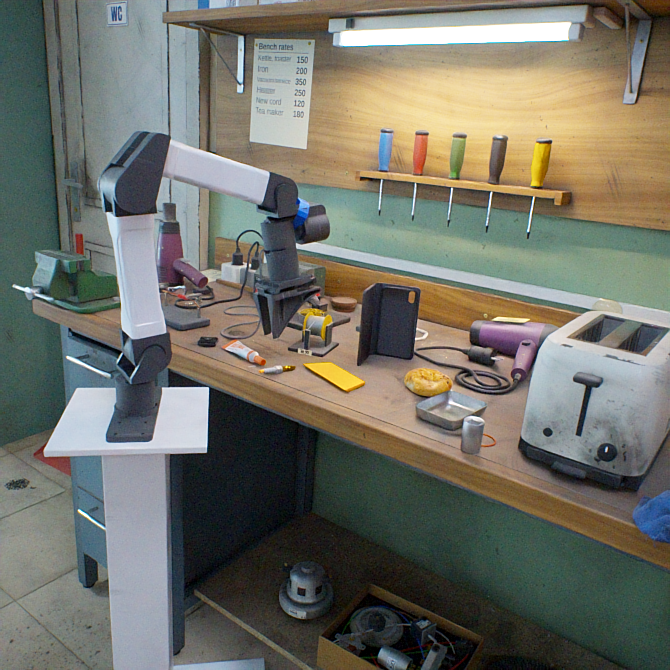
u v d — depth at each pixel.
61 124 2.285
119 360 1.044
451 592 1.646
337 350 1.310
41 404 2.651
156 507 1.062
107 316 1.424
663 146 1.179
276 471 1.828
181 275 1.732
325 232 1.129
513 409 1.078
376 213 1.617
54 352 2.640
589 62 1.224
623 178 1.232
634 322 0.970
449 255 1.519
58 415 2.730
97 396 1.112
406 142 1.496
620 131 1.217
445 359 1.303
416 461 0.940
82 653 1.593
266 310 1.143
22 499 2.209
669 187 1.188
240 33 1.701
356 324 1.501
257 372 1.160
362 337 1.211
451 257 1.517
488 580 1.655
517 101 1.321
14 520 2.092
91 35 2.094
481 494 0.949
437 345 1.389
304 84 1.634
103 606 1.752
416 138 1.426
